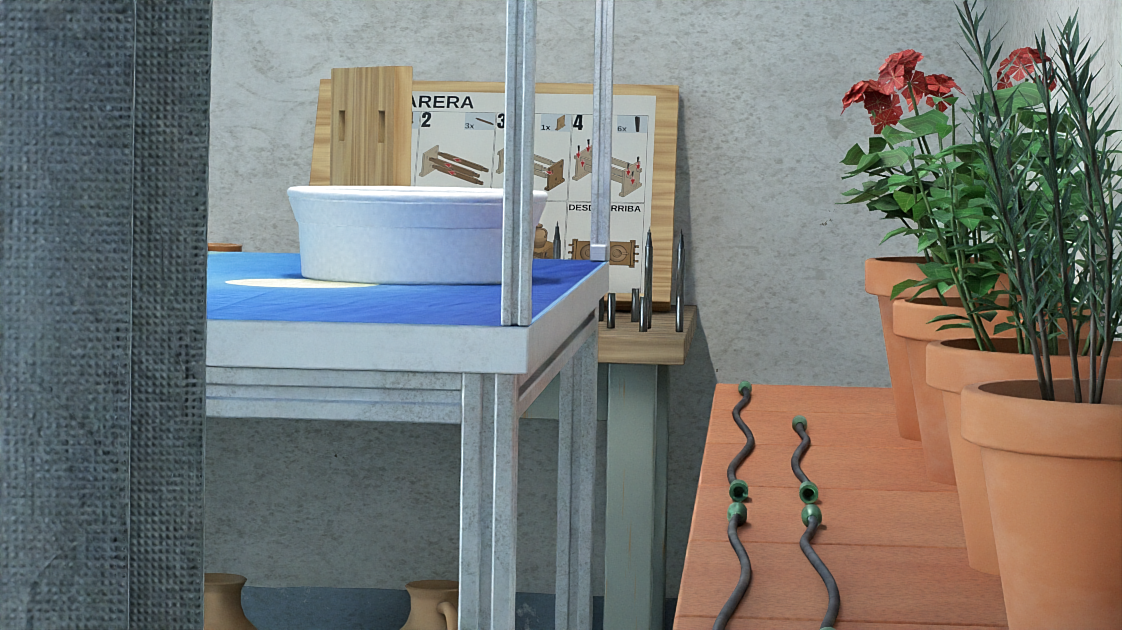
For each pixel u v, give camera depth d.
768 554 1.736
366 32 3.877
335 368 2.017
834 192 3.848
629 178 3.759
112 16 0.424
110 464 0.428
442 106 3.824
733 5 3.839
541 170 3.772
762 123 3.848
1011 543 1.380
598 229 3.020
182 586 0.494
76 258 0.427
